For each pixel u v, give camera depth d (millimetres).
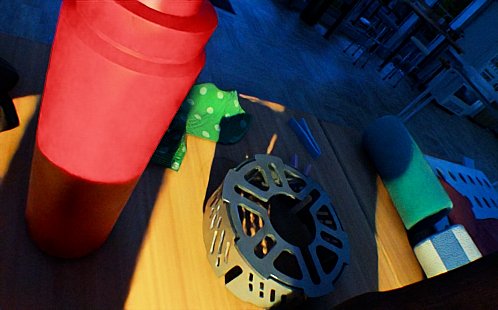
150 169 274
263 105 439
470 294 129
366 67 3999
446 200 409
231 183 254
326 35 3726
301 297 233
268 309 253
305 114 491
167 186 273
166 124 134
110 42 96
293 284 226
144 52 99
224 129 356
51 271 184
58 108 114
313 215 285
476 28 4662
